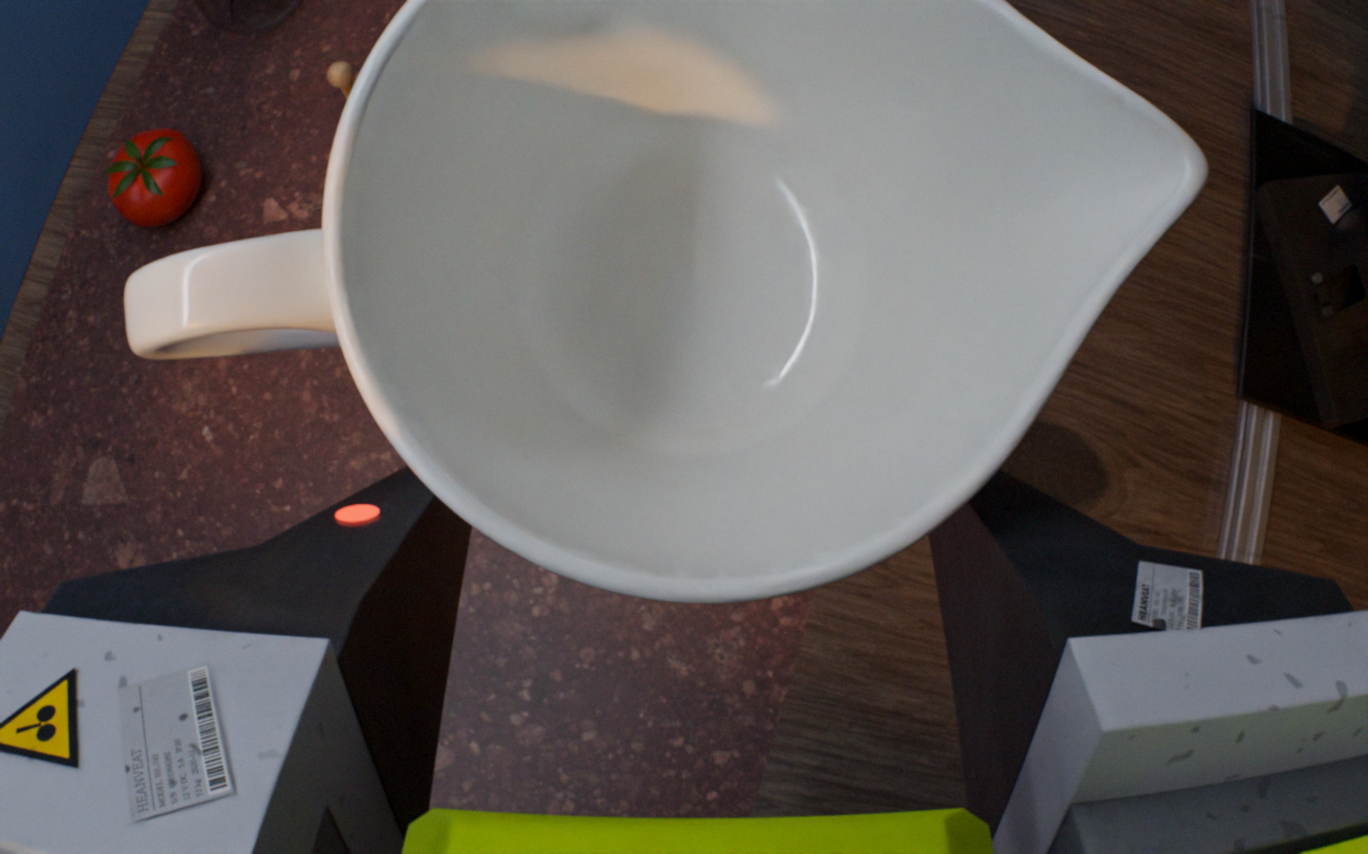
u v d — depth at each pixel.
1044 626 0.085
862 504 0.114
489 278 0.146
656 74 0.143
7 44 0.409
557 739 0.449
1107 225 0.100
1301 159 0.471
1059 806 0.078
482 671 0.454
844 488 0.124
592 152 0.157
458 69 0.112
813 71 0.135
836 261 0.161
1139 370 0.477
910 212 0.140
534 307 0.159
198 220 0.496
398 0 0.517
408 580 0.105
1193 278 0.485
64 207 0.501
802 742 0.448
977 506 0.111
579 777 0.446
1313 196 0.451
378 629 0.094
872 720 0.450
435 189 0.123
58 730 0.069
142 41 0.520
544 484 0.122
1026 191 0.113
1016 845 0.088
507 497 0.106
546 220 0.158
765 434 0.158
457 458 0.104
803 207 0.161
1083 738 0.074
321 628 0.085
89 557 0.464
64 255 0.494
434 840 0.051
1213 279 0.485
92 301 0.489
